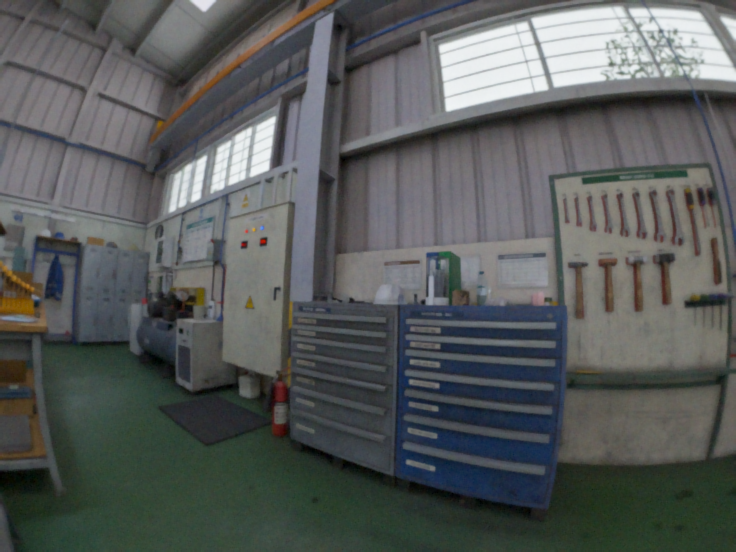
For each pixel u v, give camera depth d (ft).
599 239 4.650
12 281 3.150
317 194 7.300
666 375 3.397
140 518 2.666
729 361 2.922
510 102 5.733
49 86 10.708
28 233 10.592
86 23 11.575
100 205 14.826
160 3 12.100
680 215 3.795
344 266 7.855
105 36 13.160
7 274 2.986
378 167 8.308
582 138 5.440
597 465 4.106
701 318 3.417
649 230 4.135
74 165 13.149
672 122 4.245
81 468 3.220
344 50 8.679
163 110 18.208
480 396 3.764
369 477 4.628
